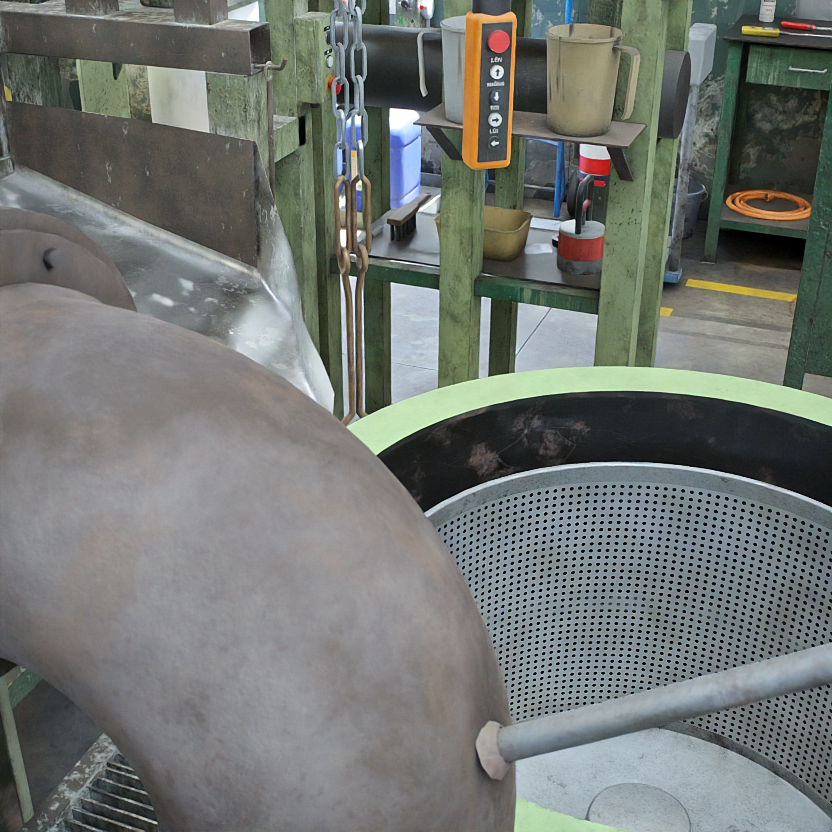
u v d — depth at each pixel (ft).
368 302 11.132
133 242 8.513
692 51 12.973
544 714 5.175
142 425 1.868
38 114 8.541
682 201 14.111
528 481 4.558
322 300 9.847
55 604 1.847
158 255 8.444
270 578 1.814
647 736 5.162
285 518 1.846
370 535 1.911
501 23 6.187
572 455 4.934
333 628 1.829
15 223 2.193
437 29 8.122
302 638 1.814
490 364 10.946
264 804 1.849
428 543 2.022
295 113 8.780
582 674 5.100
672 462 4.928
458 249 9.189
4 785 3.038
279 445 1.912
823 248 9.919
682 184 14.016
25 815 3.144
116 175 8.506
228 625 1.801
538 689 5.096
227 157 8.110
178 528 1.808
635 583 4.874
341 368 10.360
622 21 7.993
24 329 2.017
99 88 16.351
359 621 1.849
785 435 4.690
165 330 2.086
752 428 4.746
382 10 9.882
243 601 1.803
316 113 9.121
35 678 7.028
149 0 8.375
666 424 4.852
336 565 1.854
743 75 15.573
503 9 6.178
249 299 8.231
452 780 1.934
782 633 4.687
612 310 8.944
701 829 4.711
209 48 7.897
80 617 1.838
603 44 7.638
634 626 4.974
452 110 8.203
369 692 1.843
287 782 1.834
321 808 1.848
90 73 16.223
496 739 1.984
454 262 9.251
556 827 2.752
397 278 9.573
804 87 13.980
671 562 4.796
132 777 7.643
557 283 9.235
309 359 7.592
